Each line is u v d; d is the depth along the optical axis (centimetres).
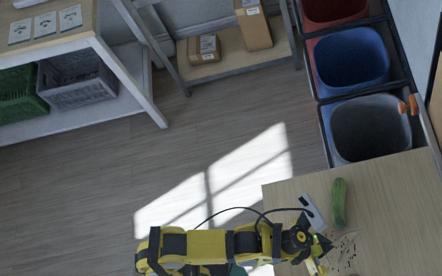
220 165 236.9
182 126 250.0
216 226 223.8
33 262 230.8
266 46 245.0
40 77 229.1
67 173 249.0
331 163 151.5
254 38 238.4
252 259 79.7
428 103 88.1
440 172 83.6
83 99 234.5
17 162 256.8
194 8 244.1
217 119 248.5
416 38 140.8
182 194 233.5
